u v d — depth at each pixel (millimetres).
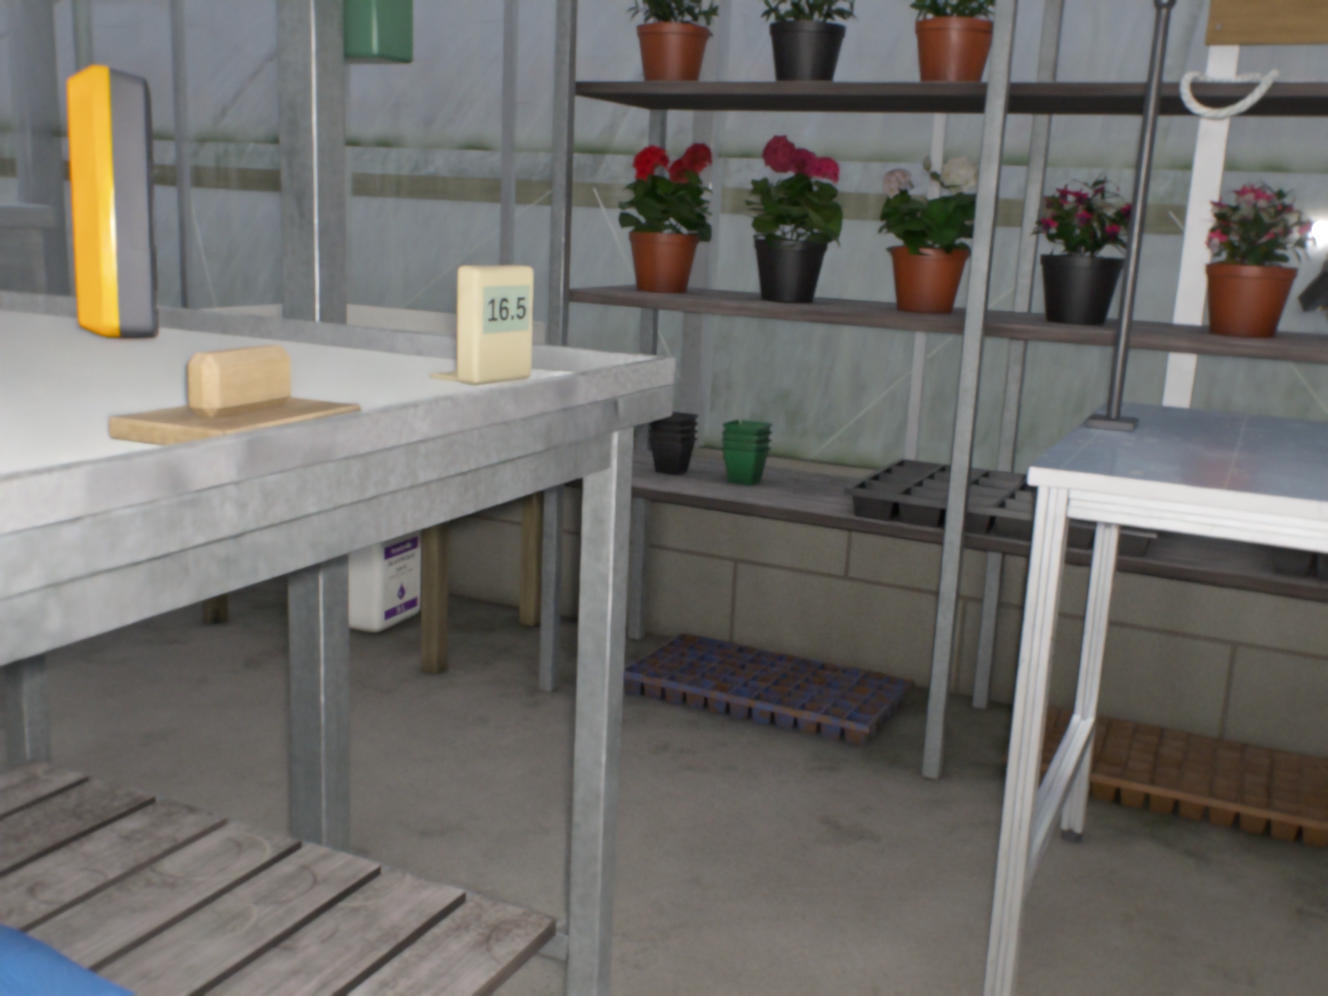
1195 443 1620
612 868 1309
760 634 2899
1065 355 3965
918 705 2660
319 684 1514
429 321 3044
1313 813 2159
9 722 1634
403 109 5564
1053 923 1853
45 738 1650
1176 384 2435
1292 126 4132
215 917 1288
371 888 1354
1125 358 1696
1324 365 3690
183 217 3427
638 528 2927
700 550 2926
